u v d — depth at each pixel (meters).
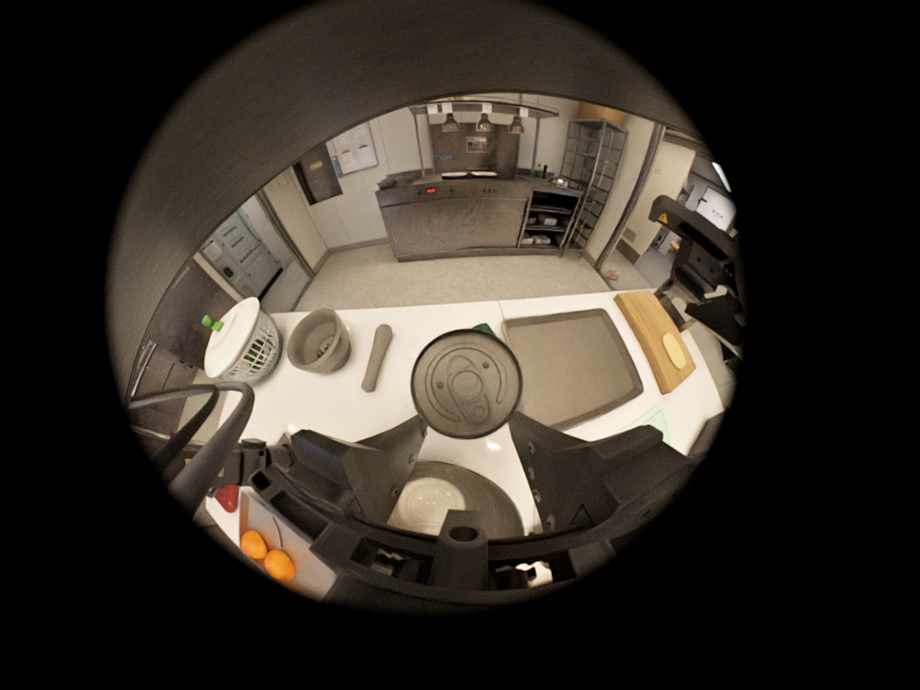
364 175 1.589
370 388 0.276
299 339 0.311
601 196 1.129
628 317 0.274
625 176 0.709
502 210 1.416
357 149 1.322
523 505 0.118
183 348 0.410
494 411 0.072
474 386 0.083
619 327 0.278
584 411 0.194
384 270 1.938
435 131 1.199
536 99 0.753
